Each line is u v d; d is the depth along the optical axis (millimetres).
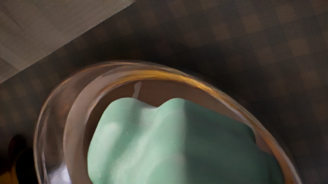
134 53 276
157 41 265
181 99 97
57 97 289
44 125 303
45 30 150
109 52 284
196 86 265
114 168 94
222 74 257
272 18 232
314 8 222
